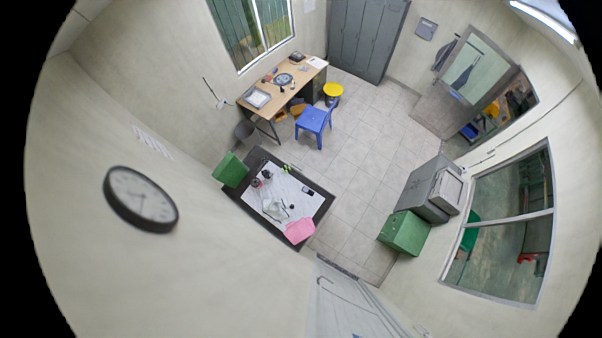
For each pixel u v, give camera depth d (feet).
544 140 1.450
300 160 8.139
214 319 0.717
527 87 11.099
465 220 3.815
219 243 1.892
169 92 3.574
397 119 9.001
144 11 1.305
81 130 0.559
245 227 3.434
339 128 8.739
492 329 0.870
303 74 6.895
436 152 8.307
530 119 1.977
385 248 6.721
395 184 7.711
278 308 1.361
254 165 5.263
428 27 5.300
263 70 6.732
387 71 9.658
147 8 1.314
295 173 5.169
